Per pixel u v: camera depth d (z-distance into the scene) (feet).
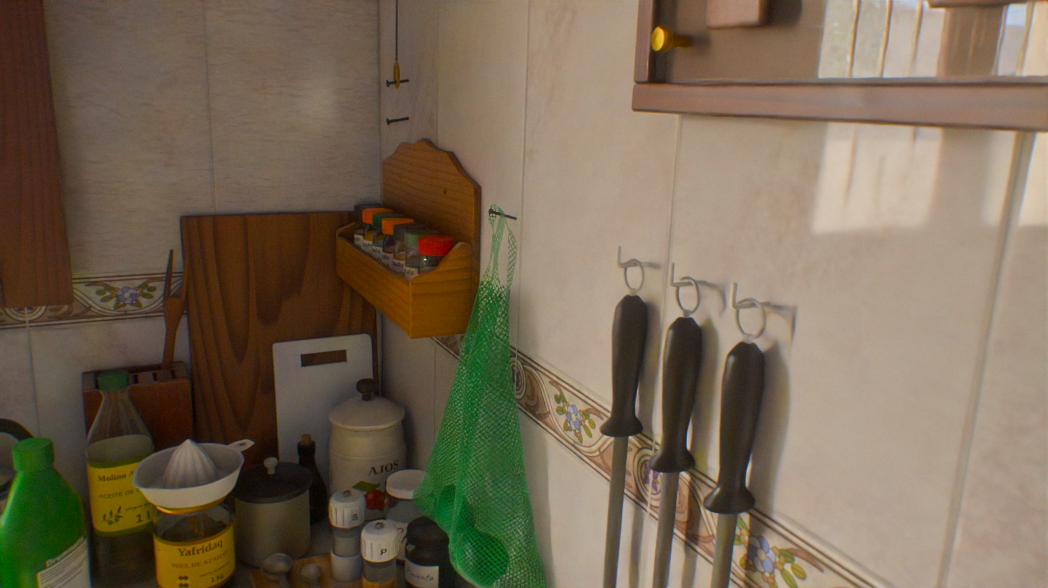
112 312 3.783
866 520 1.513
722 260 1.823
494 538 2.846
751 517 1.801
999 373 1.259
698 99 1.682
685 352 1.864
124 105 3.609
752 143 1.709
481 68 2.938
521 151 2.696
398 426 3.904
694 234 1.906
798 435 1.653
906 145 1.376
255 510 3.533
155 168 3.722
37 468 2.889
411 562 3.401
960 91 1.162
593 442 2.409
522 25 2.620
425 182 3.480
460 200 3.133
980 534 1.309
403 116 3.782
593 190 2.301
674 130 1.945
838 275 1.528
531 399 2.769
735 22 1.549
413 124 3.662
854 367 1.511
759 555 1.787
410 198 3.679
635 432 2.139
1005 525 1.270
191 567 3.274
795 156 1.603
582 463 2.479
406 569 3.444
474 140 3.046
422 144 3.478
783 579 1.725
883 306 1.442
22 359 3.665
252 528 3.558
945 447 1.353
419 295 3.006
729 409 1.703
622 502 2.204
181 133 3.735
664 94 1.785
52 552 2.927
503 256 2.889
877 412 1.472
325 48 3.927
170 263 3.726
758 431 1.759
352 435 3.790
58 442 3.811
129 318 3.821
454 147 3.234
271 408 4.071
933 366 1.362
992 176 1.246
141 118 3.650
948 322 1.330
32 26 3.117
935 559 1.387
